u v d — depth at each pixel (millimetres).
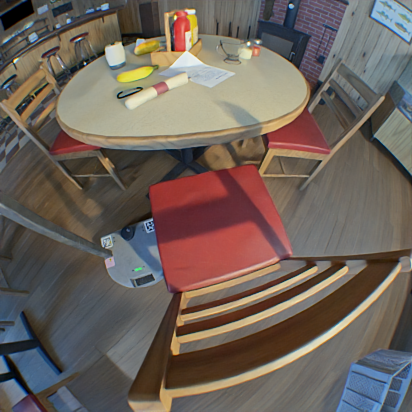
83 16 1518
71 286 817
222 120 352
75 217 1023
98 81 467
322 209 1106
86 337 683
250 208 584
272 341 137
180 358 144
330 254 959
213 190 613
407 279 798
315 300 831
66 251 913
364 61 1216
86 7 2213
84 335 687
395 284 801
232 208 582
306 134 778
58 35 1445
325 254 961
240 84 436
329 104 742
